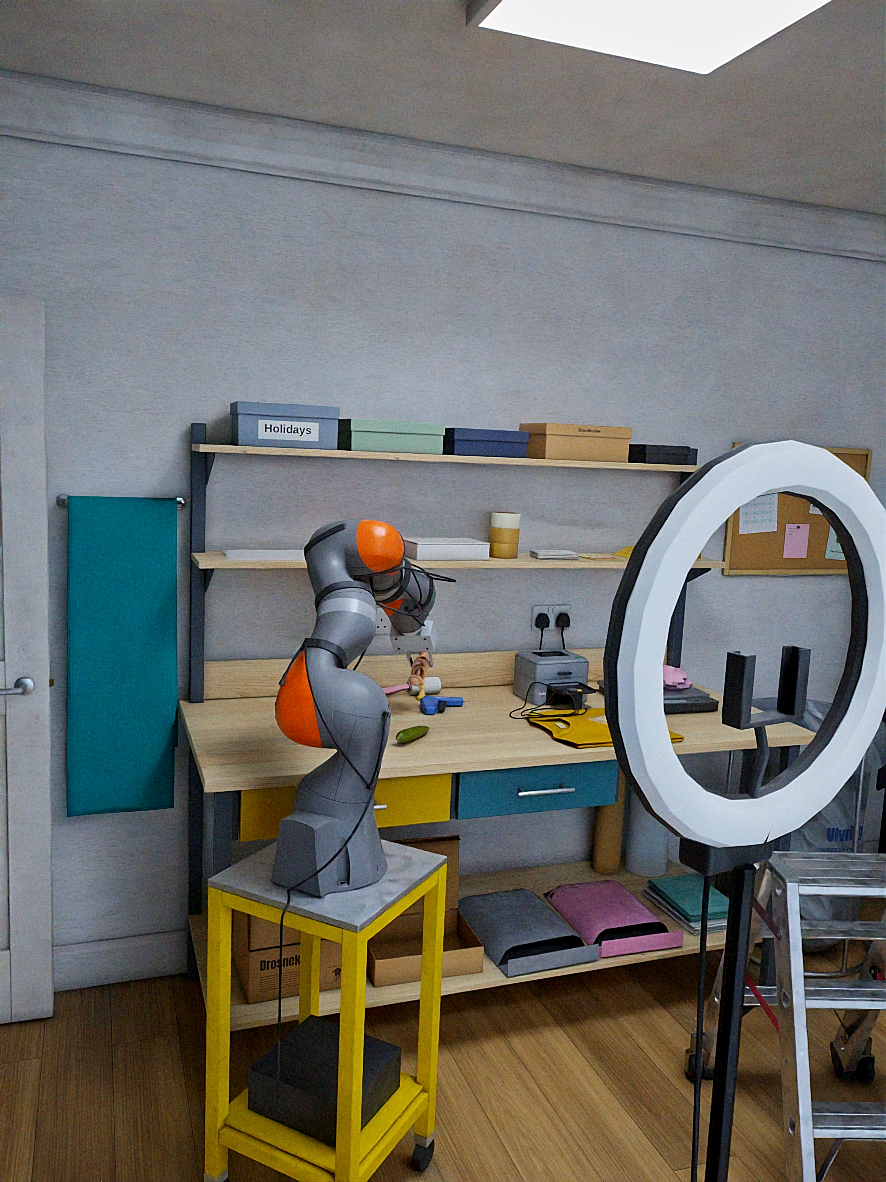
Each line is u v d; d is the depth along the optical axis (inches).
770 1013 90.24
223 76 94.76
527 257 122.68
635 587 29.09
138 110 101.96
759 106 96.27
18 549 101.06
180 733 116.23
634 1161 91.62
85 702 108.12
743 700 32.06
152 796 112.26
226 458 113.30
